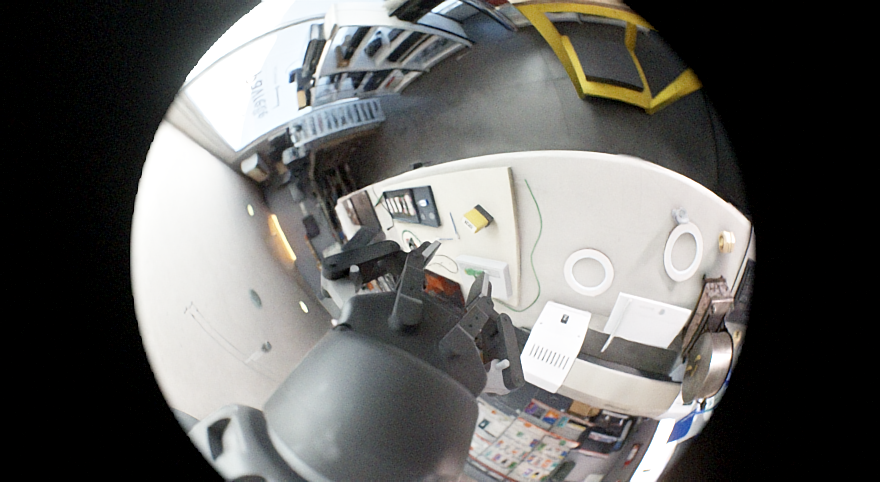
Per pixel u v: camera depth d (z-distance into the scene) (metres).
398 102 1.392
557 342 0.266
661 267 0.123
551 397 1.828
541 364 0.271
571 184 0.217
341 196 3.626
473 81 0.820
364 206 0.945
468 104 0.987
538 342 0.294
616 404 0.116
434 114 1.240
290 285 2.237
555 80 0.480
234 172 0.904
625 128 0.359
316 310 2.990
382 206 0.794
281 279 1.942
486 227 0.366
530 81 0.590
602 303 0.257
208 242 0.390
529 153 0.244
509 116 0.863
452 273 0.608
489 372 0.085
